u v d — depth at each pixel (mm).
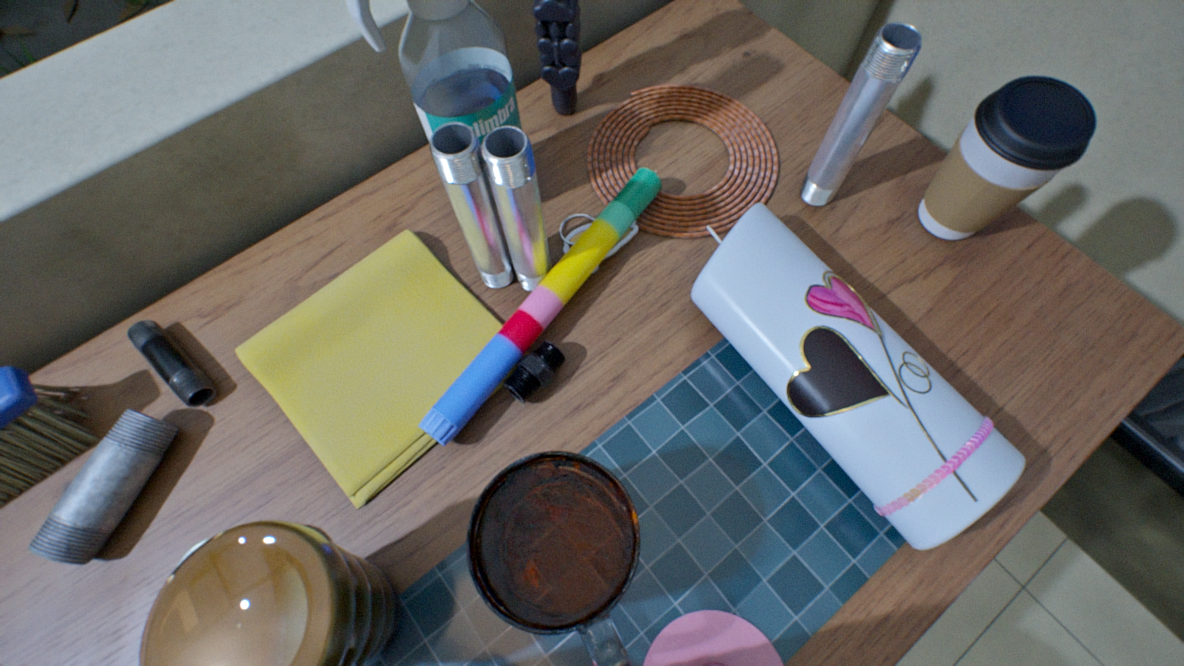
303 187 447
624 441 369
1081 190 790
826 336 332
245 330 408
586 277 398
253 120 383
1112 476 1083
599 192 446
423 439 367
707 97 486
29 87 371
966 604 1000
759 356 345
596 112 485
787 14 718
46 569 345
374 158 470
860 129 365
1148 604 993
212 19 394
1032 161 333
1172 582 1007
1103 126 725
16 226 338
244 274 427
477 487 360
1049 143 327
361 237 438
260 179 418
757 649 319
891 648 319
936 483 299
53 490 364
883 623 324
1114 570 1016
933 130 914
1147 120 685
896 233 430
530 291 416
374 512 355
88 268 385
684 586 334
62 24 1569
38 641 329
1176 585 1005
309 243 437
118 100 364
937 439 307
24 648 328
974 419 320
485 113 346
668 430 371
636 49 514
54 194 339
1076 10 677
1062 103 339
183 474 367
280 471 366
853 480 331
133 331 387
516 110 374
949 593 330
